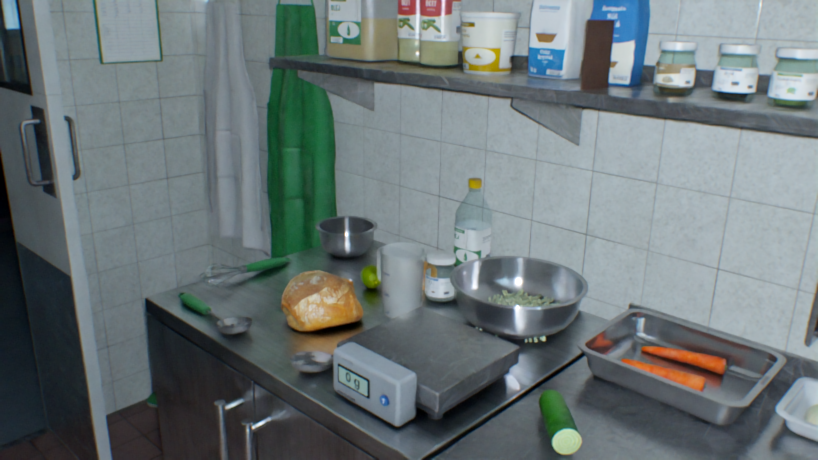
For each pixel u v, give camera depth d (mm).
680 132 1409
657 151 1451
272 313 1599
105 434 2256
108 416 2689
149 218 2632
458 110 1794
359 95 1936
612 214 1555
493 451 1122
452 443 1158
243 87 2336
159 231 2675
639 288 1548
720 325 1439
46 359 2416
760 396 1297
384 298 1693
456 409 1236
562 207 1641
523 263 1675
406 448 1125
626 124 1485
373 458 1169
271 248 2427
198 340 1520
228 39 2319
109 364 2648
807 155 1258
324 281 1539
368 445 1169
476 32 1434
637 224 1518
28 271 2339
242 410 1451
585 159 1571
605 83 1257
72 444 2424
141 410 2739
